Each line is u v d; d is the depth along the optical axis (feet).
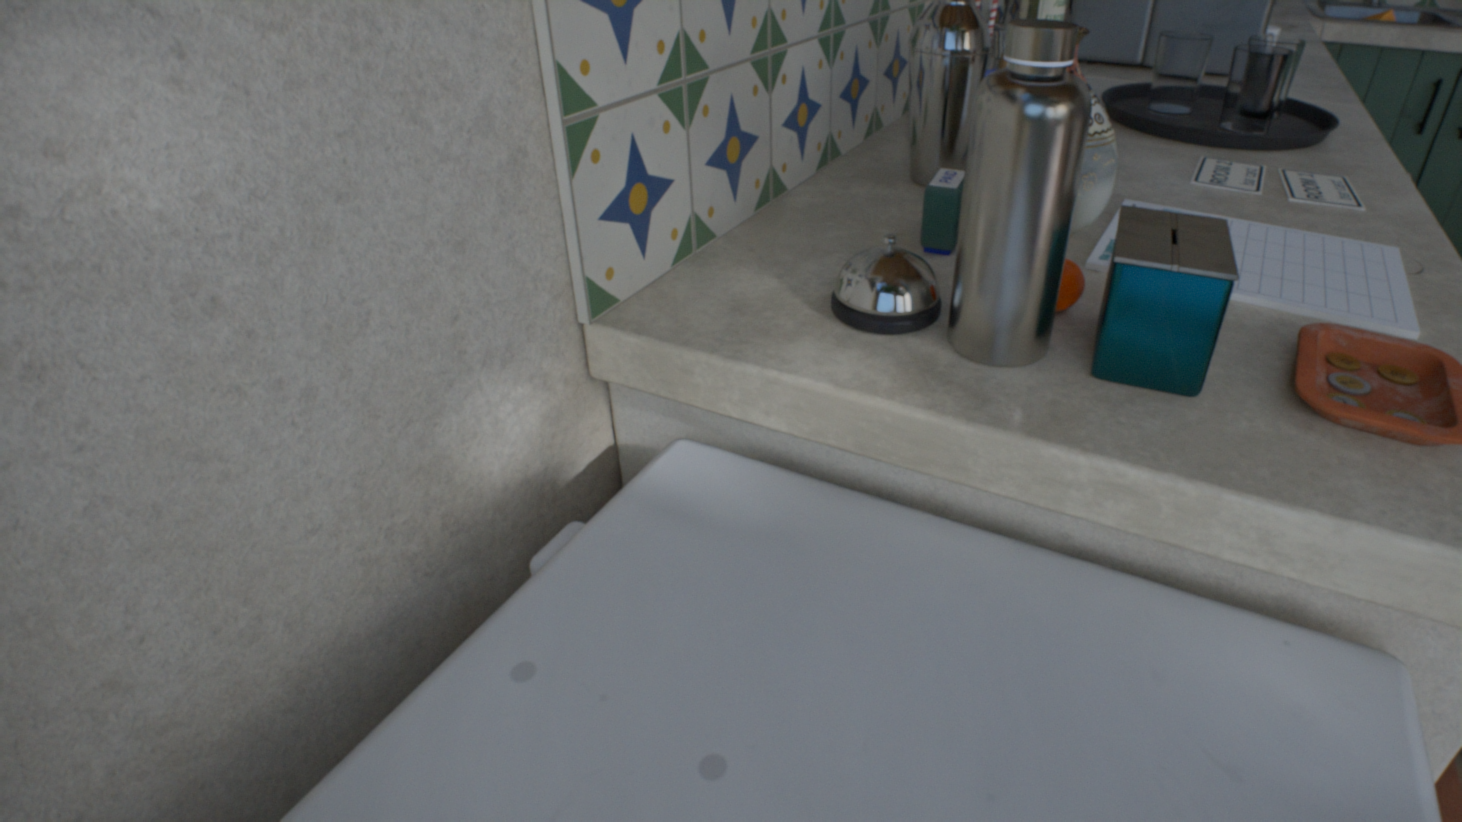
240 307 1.202
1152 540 1.613
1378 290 2.120
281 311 1.263
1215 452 1.527
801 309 2.027
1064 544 1.712
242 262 1.190
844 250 2.357
